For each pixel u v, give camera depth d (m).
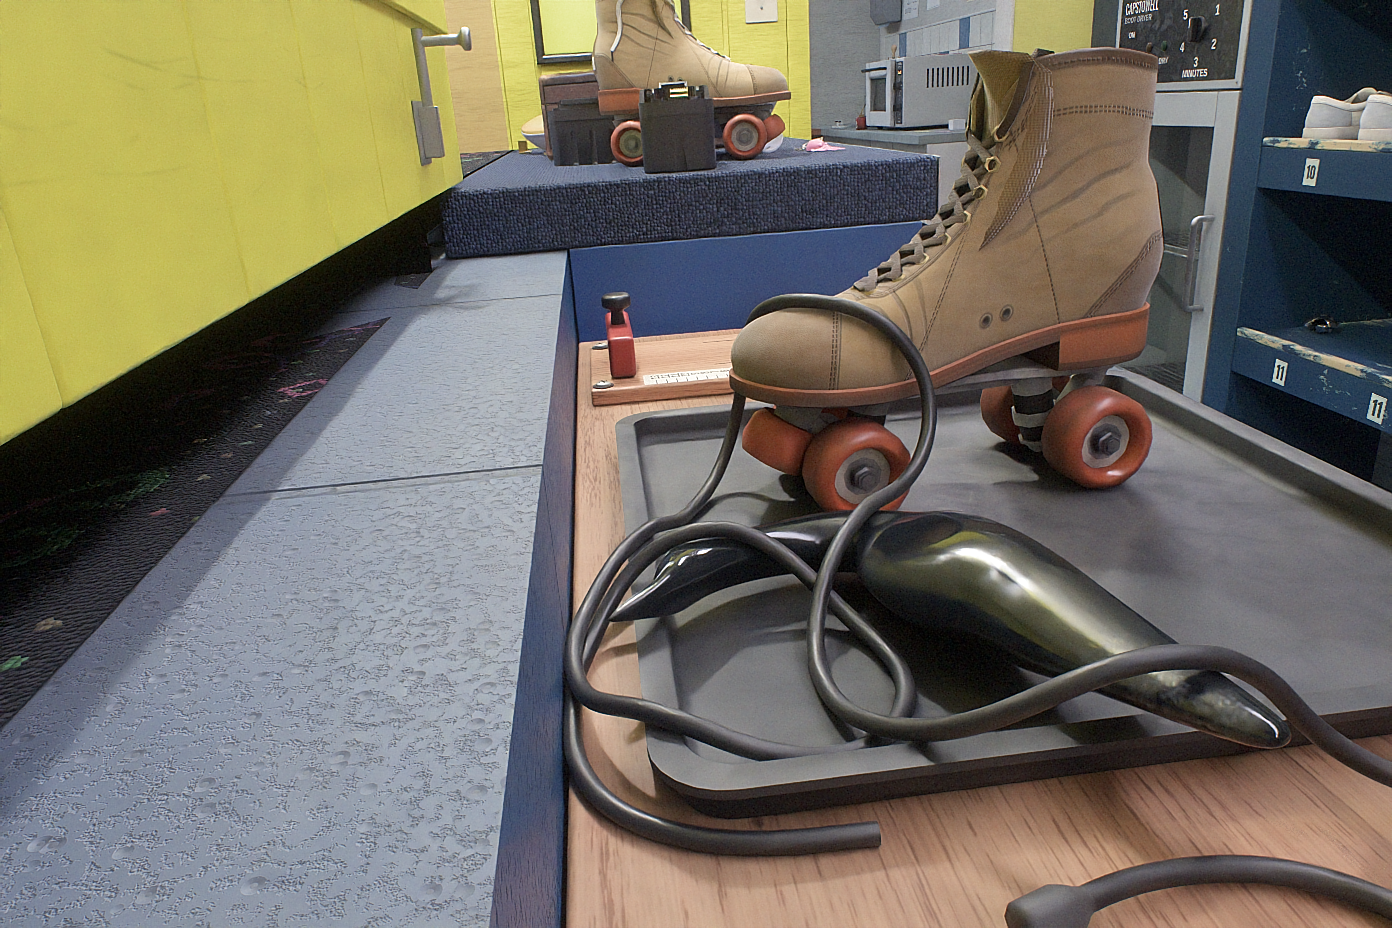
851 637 0.423
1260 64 1.920
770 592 0.466
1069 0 3.248
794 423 0.541
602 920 0.289
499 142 2.081
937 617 0.376
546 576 0.370
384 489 0.389
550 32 2.009
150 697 0.255
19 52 0.235
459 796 0.210
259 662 0.268
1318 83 1.914
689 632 0.436
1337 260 2.049
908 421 0.693
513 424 0.460
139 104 0.296
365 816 0.205
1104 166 0.515
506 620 0.281
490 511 0.360
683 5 2.013
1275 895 0.282
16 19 0.235
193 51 0.343
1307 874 0.278
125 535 0.357
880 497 0.458
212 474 0.415
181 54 0.331
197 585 0.317
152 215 0.297
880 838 0.307
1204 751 0.334
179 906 0.185
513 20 2.002
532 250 1.021
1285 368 1.939
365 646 0.273
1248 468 0.568
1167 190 2.559
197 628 0.289
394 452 0.432
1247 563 0.463
